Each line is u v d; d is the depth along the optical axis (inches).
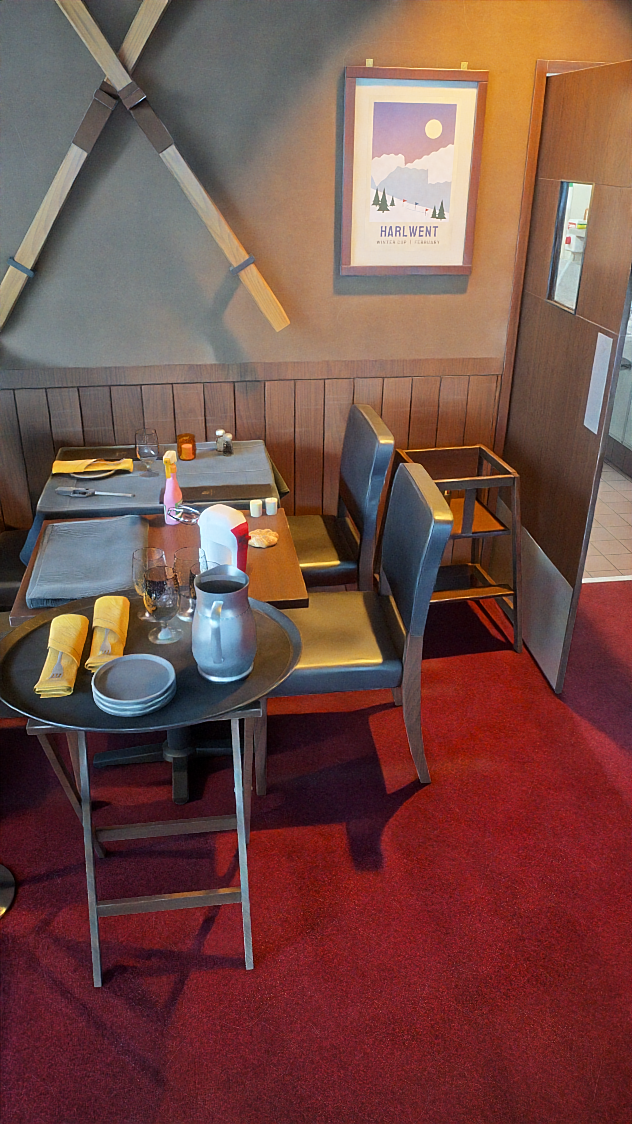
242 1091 67.77
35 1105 66.37
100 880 87.51
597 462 101.47
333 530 123.43
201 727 110.92
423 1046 71.44
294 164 110.89
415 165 112.74
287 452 129.79
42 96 102.88
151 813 96.50
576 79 101.75
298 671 91.31
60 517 102.09
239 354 121.64
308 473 131.94
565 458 111.00
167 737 103.45
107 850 91.29
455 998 75.62
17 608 81.21
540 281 116.82
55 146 105.69
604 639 131.74
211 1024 73.09
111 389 121.22
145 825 85.40
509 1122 65.64
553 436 114.76
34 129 104.43
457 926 82.79
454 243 118.36
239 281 116.88
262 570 89.02
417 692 94.63
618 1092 67.77
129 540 93.79
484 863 90.21
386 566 101.38
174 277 115.34
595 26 108.25
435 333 124.49
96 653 69.71
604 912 84.35
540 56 109.03
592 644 130.38
